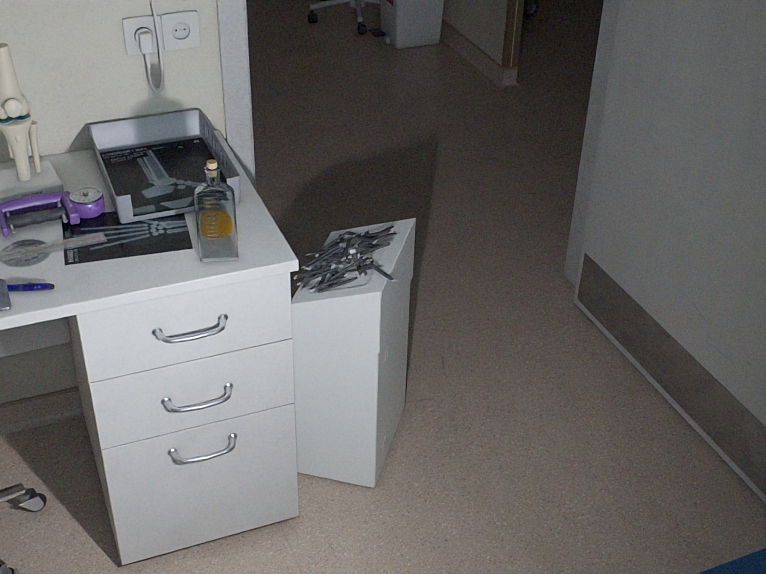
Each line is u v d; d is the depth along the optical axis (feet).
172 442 6.965
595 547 7.779
